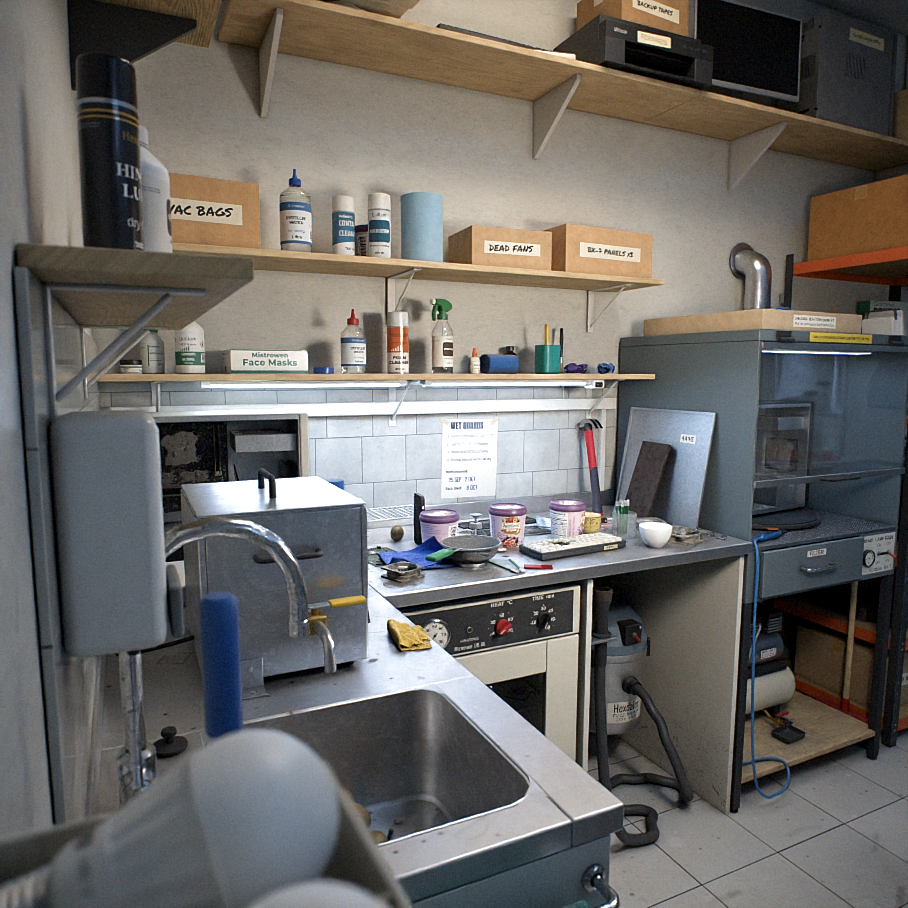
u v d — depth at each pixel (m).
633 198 2.598
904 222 2.510
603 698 1.986
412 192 2.010
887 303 3.026
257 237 1.817
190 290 0.640
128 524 0.594
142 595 0.605
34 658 0.501
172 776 0.228
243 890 0.208
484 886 0.749
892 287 3.251
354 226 2.022
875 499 2.502
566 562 1.876
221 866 0.207
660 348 2.430
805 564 2.224
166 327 1.181
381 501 2.284
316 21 1.822
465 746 1.033
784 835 2.124
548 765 0.905
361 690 1.119
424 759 1.133
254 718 1.026
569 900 0.803
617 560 1.896
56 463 0.569
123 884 0.207
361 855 0.247
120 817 0.222
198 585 1.091
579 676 1.938
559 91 2.232
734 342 2.134
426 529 1.932
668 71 2.321
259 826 0.212
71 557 0.579
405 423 2.291
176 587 0.626
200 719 1.022
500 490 2.474
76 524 0.577
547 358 2.297
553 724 1.899
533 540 2.120
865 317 2.826
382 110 2.155
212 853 0.207
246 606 1.104
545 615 1.835
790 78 2.619
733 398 2.149
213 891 0.208
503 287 2.403
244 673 1.111
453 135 2.264
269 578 1.115
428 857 0.731
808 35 2.658
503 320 2.417
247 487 1.320
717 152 2.749
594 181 2.516
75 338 0.991
